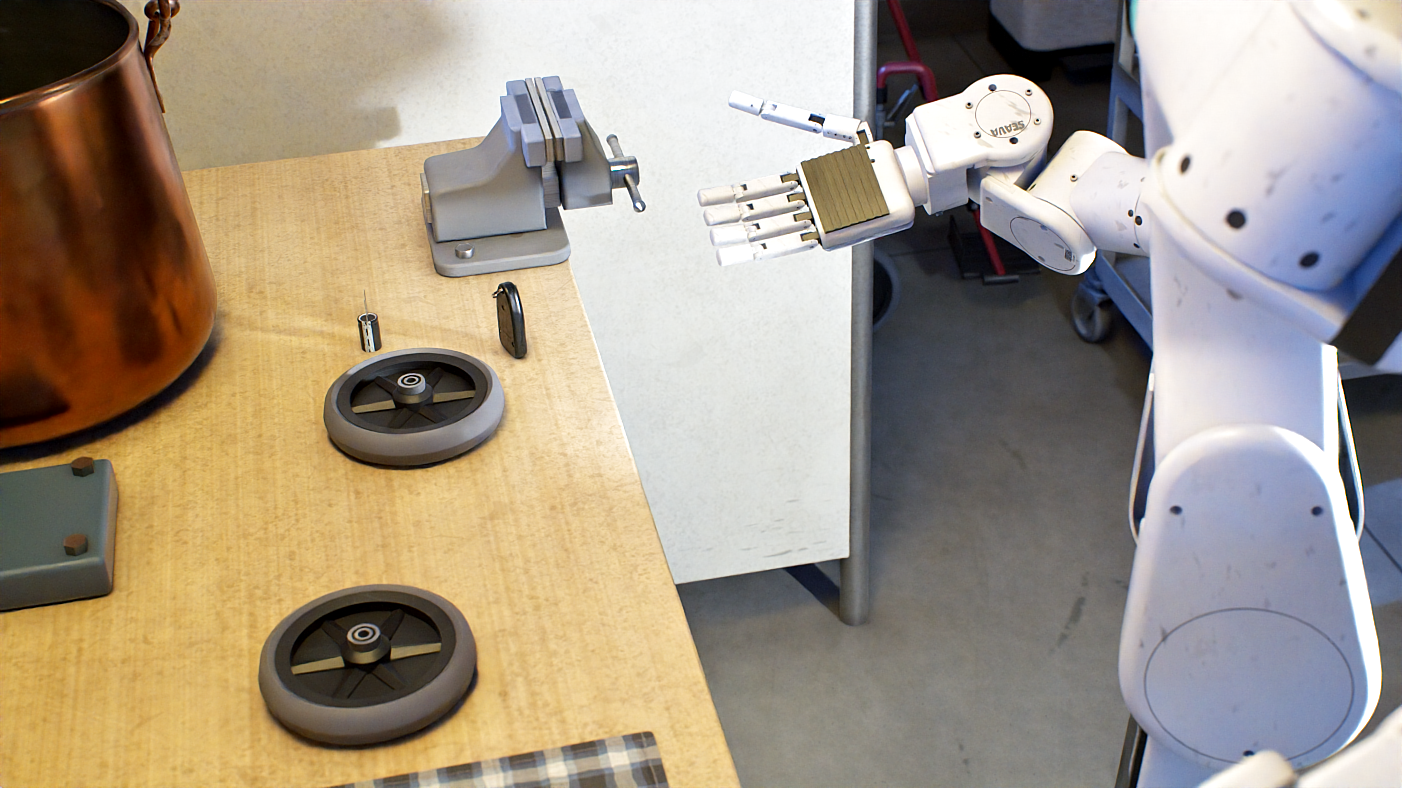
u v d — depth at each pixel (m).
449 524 1.527
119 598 1.462
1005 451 3.169
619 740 1.314
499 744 1.316
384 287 1.845
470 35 2.235
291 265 1.887
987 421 3.244
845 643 2.782
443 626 1.379
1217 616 1.207
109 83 1.554
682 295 2.472
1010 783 2.538
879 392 3.328
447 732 1.328
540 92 1.903
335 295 1.835
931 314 3.540
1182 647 1.225
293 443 1.629
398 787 1.284
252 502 1.560
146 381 1.637
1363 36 0.838
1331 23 0.845
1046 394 3.307
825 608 2.849
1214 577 1.192
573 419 1.646
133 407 1.646
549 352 1.738
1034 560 2.928
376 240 1.925
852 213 1.664
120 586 1.474
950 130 1.637
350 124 2.260
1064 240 1.615
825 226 1.660
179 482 1.586
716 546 2.691
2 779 1.303
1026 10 4.283
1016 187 1.633
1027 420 3.243
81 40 1.729
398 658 1.364
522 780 1.285
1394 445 3.149
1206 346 1.168
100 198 1.562
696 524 2.664
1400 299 0.886
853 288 2.518
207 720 1.346
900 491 3.086
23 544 1.463
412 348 1.689
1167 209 0.915
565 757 1.302
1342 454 1.375
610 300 2.454
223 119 2.225
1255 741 1.252
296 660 1.367
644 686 1.361
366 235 1.934
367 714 1.302
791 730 2.635
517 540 1.507
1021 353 3.419
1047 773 2.551
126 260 1.595
